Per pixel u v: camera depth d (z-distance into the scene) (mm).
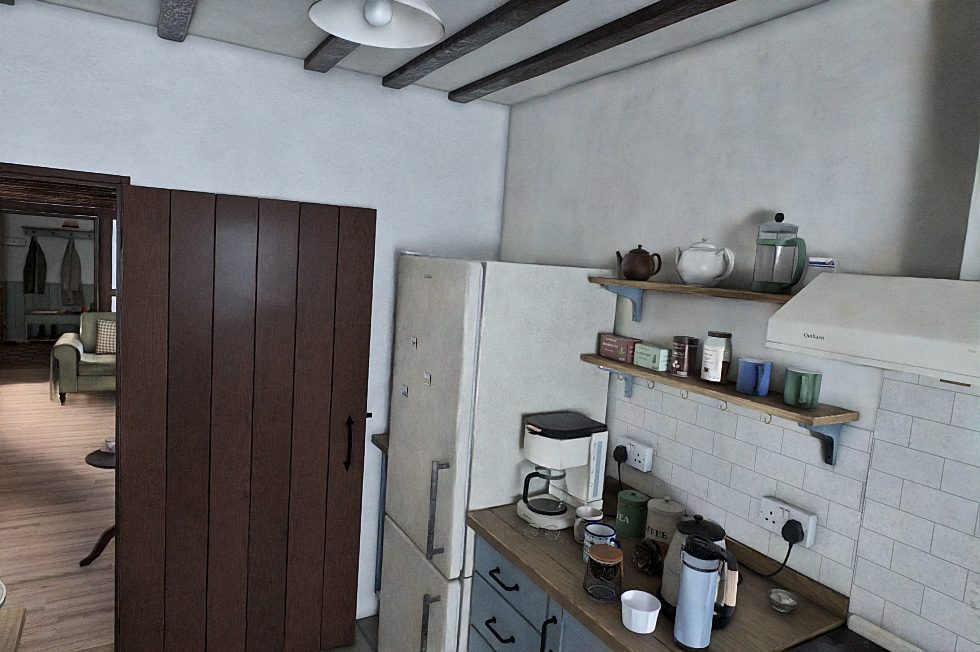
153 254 2275
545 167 2768
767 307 1803
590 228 2496
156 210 2261
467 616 2169
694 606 1380
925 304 1079
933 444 1422
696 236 2030
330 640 2720
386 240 2800
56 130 2141
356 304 2571
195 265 2331
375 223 2557
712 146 1976
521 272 2094
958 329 989
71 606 2915
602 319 2304
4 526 3637
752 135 1850
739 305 1885
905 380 1474
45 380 7152
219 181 2421
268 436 2510
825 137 1656
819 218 1669
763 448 1802
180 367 2358
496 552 1972
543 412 2221
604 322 2311
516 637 1868
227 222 2352
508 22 1870
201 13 2078
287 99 2508
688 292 1799
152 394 2335
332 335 2552
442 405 2145
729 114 1921
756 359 1749
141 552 2392
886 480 1510
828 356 1141
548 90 2703
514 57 2296
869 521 1544
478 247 3046
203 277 2347
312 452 2584
